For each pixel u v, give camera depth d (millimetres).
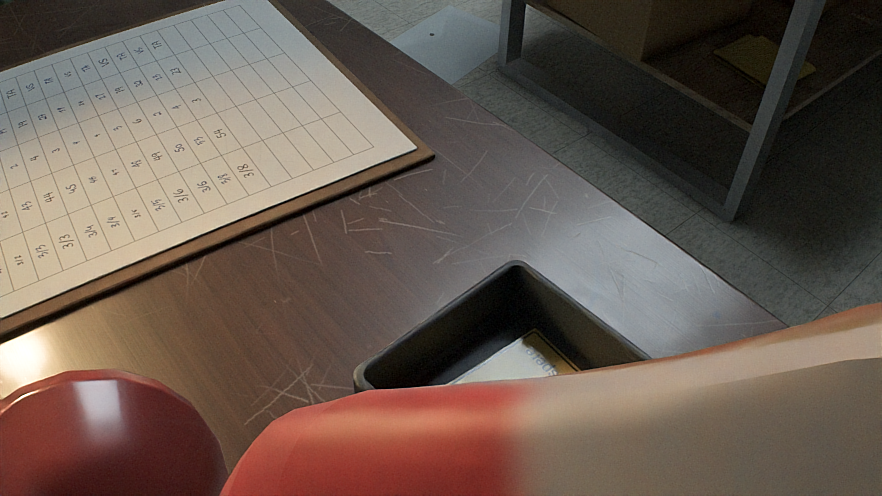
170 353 317
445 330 306
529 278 316
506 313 332
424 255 361
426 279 350
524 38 1935
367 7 2033
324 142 412
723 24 1606
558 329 318
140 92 443
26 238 356
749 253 1413
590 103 1690
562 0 1611
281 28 496
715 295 347
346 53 484
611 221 380
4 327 320
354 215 379
